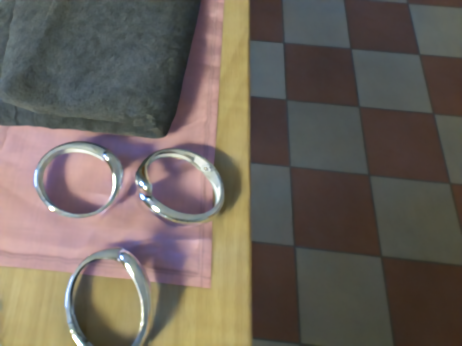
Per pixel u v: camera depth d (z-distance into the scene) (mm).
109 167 338
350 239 1081
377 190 1143
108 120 364
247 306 318
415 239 1083
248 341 308
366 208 1119
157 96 362
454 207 1123
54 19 399
